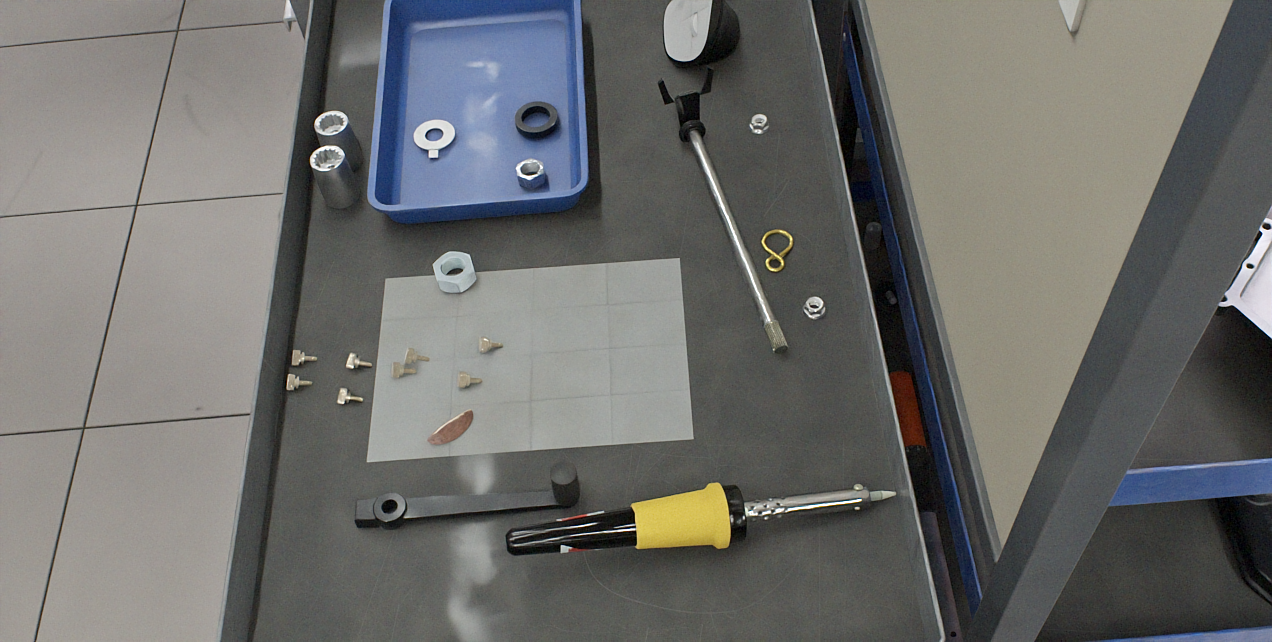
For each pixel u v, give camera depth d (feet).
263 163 7.200
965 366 2.722
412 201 3.401
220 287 6.682
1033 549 2.259
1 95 7.666
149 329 6.544
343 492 2.890
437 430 2.946
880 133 4.890
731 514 2.662
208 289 6.678
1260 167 1.410
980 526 2.636
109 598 5.663
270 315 3.034
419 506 2.821
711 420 2.944
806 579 2.699
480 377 3.053
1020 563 2.350
